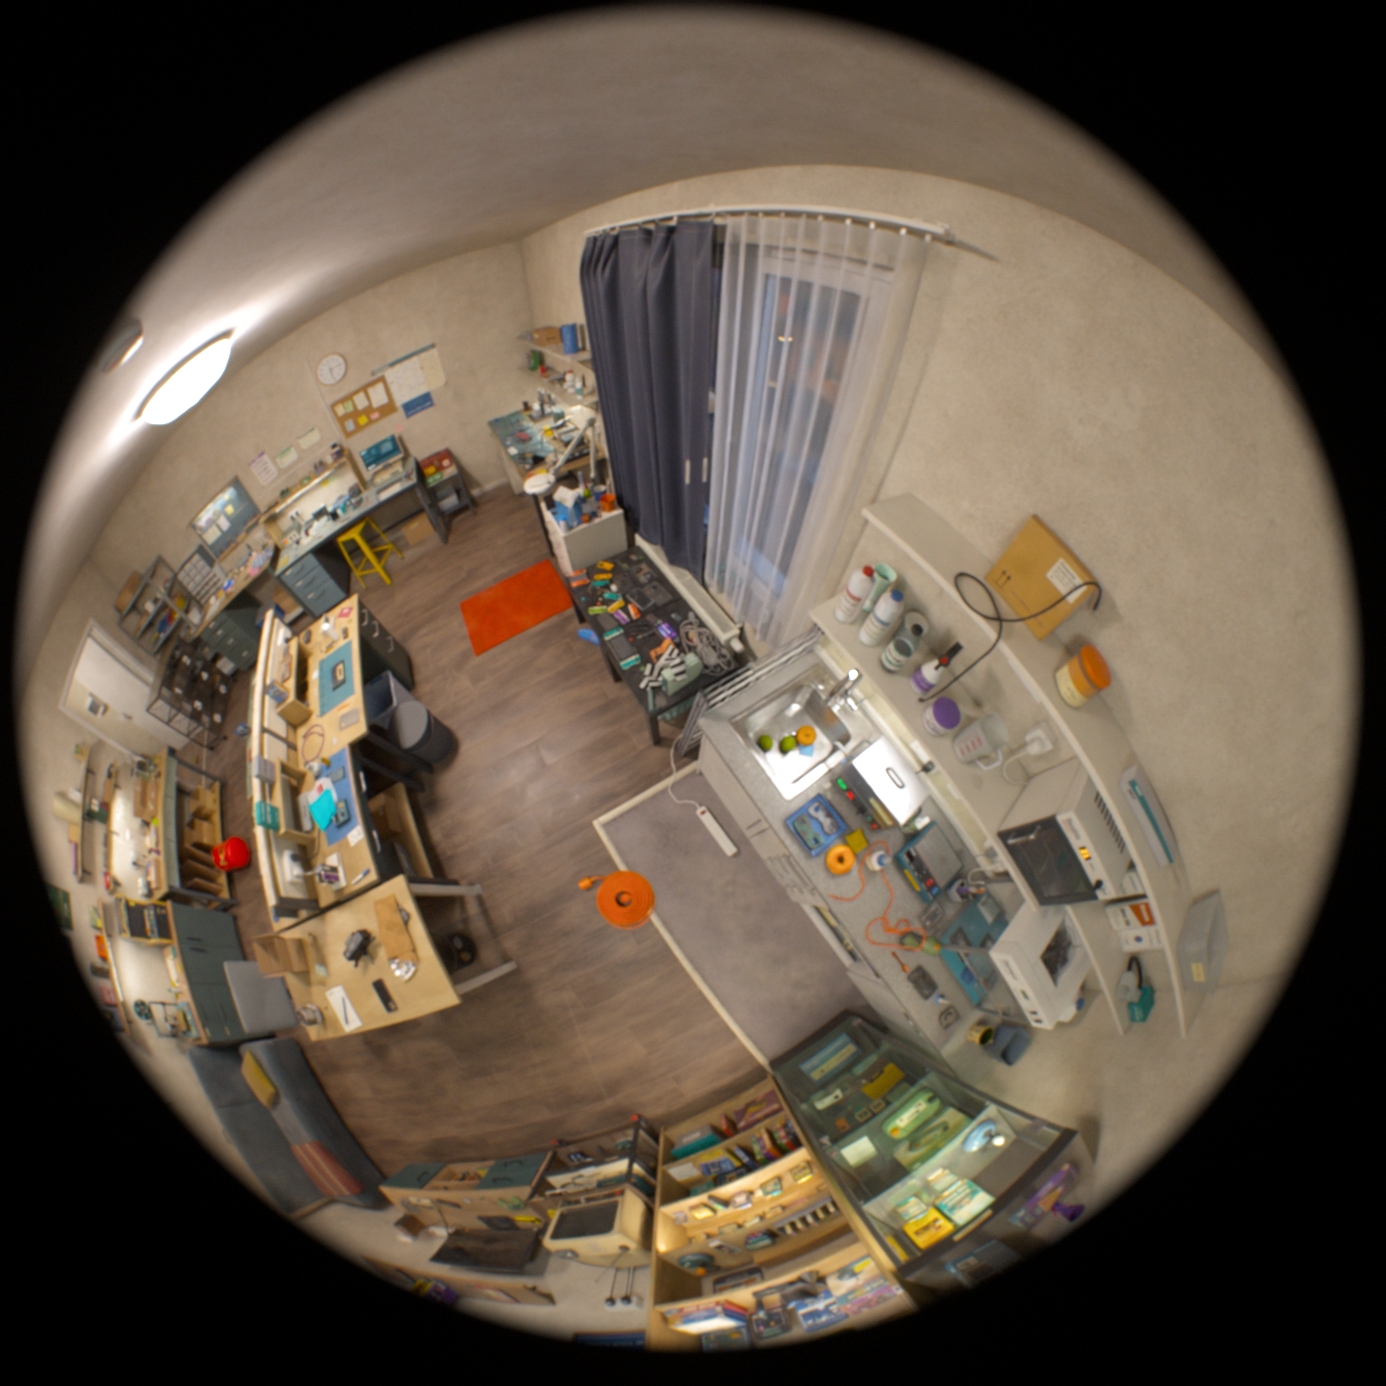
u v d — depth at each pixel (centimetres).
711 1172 70.7
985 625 64.3
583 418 256.7
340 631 174.0
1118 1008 33.4
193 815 128.6
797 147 23.9
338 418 192.5
